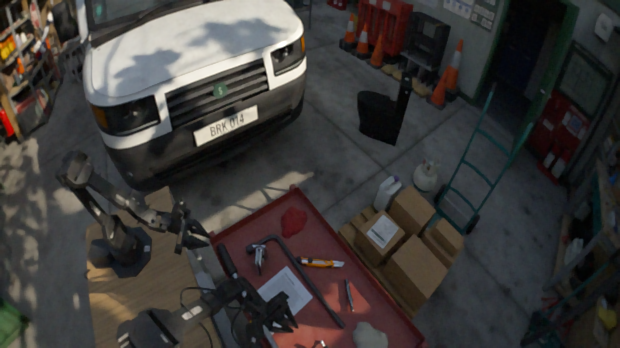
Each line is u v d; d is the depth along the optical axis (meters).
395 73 3.821
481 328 1.437
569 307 1.365
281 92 2.038
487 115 3.431
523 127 2.609
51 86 3.360
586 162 2.039
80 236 1.723
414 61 3.758
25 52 2.708
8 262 1.263
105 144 1.478
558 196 2.332
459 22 3.221
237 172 2.384
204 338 0.677
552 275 1.630
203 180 2.292
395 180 1.873
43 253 1.505
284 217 1.025
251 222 1.030
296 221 1.009
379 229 1.687
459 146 2.843
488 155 2.772
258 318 0.600
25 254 1.426
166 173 1.744
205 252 1.820
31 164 2.213
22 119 2.436
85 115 2.959
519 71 4.168
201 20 1.724
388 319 0.786
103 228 0.686
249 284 0.651
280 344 0.725
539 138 2.597
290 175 2.395
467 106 3.542
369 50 4.528
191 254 1.795
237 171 2.392
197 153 1.841
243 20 1.829
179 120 1.585
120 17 1.595
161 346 0.344
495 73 4.714
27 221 1.665
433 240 1.598
